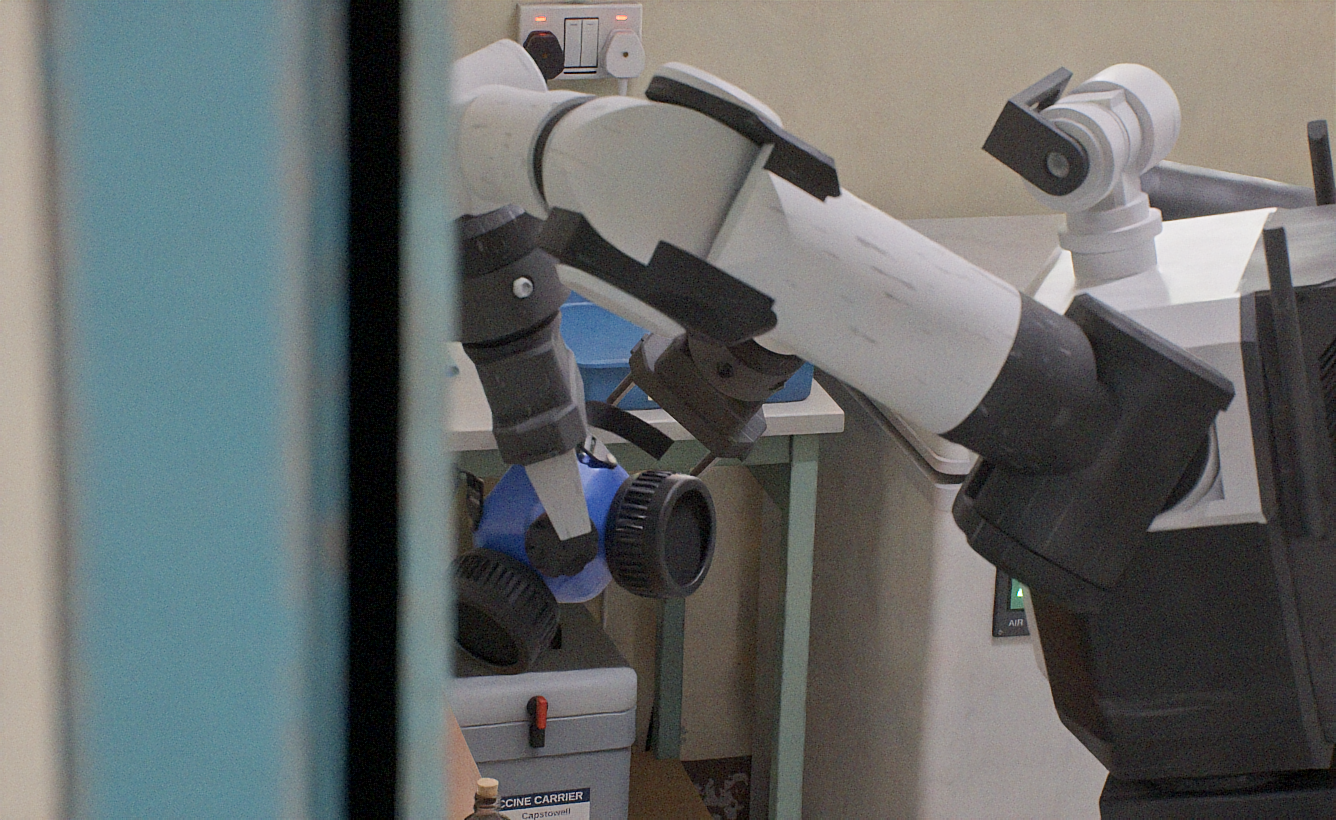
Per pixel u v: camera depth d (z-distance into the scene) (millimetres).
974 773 3450
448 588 609
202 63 424
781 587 3526
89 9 419
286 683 454
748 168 1770
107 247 429
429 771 617
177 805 456
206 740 454
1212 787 2058
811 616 3820
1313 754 2005
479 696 3598
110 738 450
